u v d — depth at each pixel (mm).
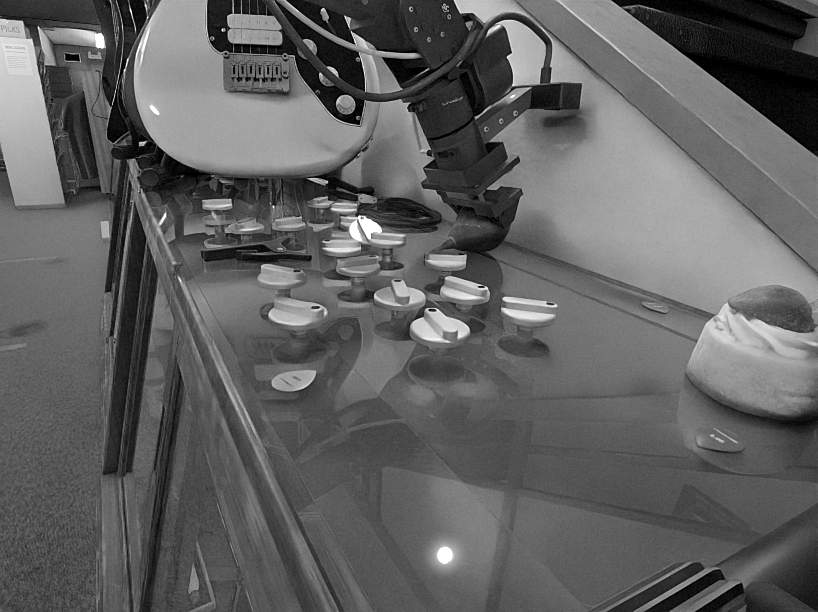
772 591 123
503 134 667
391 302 370
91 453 1549
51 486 1405
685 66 540
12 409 1743
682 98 452
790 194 382
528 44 604
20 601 1071
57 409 1759
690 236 468
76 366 2053
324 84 618
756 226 417
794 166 432
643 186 502
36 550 1199
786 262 401
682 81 492
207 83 603
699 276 467
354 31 455
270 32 599
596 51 511
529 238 657
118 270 1772
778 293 286
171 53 594
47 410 1750
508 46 498
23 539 1227
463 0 694
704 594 127
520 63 621
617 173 525
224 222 611
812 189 407
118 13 1605
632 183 512
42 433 1627
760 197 400
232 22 592
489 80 499
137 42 779
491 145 535
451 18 445
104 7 1780
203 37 597
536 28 500
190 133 607
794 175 415
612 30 535
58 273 3144
